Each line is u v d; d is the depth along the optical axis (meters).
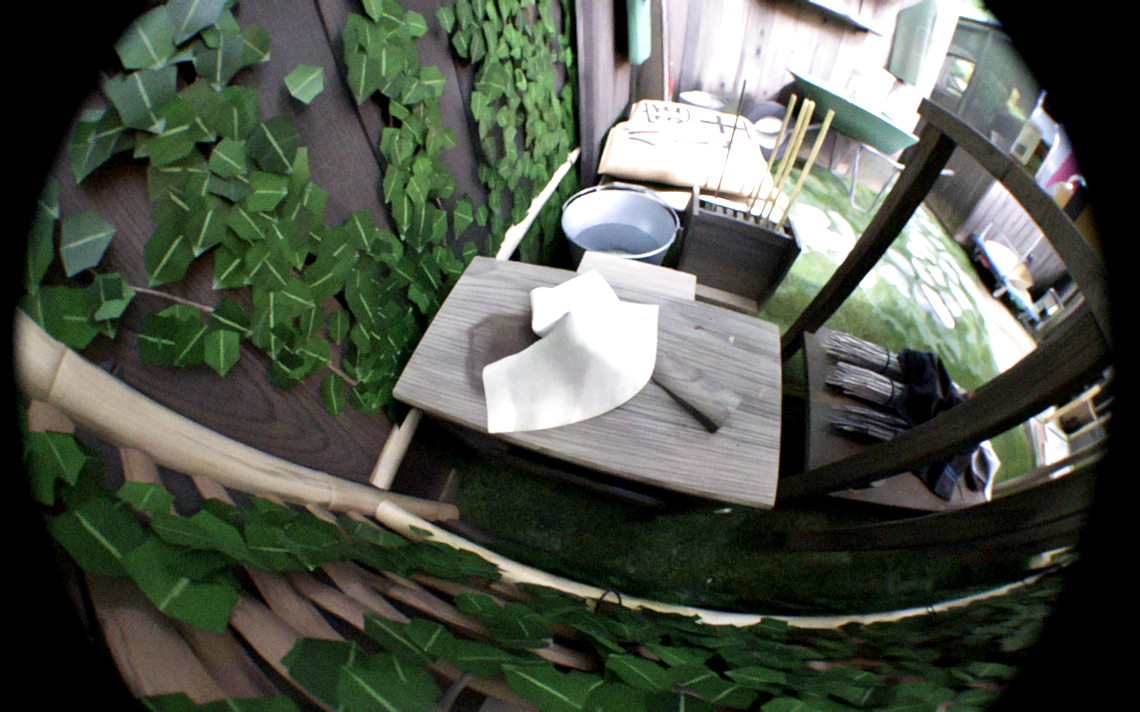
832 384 0.551
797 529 0.562
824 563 0.509
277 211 0.166
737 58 1.169
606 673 0.119
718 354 0.318
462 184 0.418
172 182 0.074
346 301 0.286
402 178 0.288
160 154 0.056
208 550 0.062
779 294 0.909
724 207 0.698
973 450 0.321
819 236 1.073
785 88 1.192
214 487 0.127
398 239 0.335
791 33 0.863
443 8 0.197
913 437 0.236
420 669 0.081
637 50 0.671
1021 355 0.653
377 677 0.061
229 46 0.056
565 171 0.744
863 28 0.537
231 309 0.149
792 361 0.785
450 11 0.207
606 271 0.558
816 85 0.809
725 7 0.904
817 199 1.239
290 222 0.180
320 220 0.212
